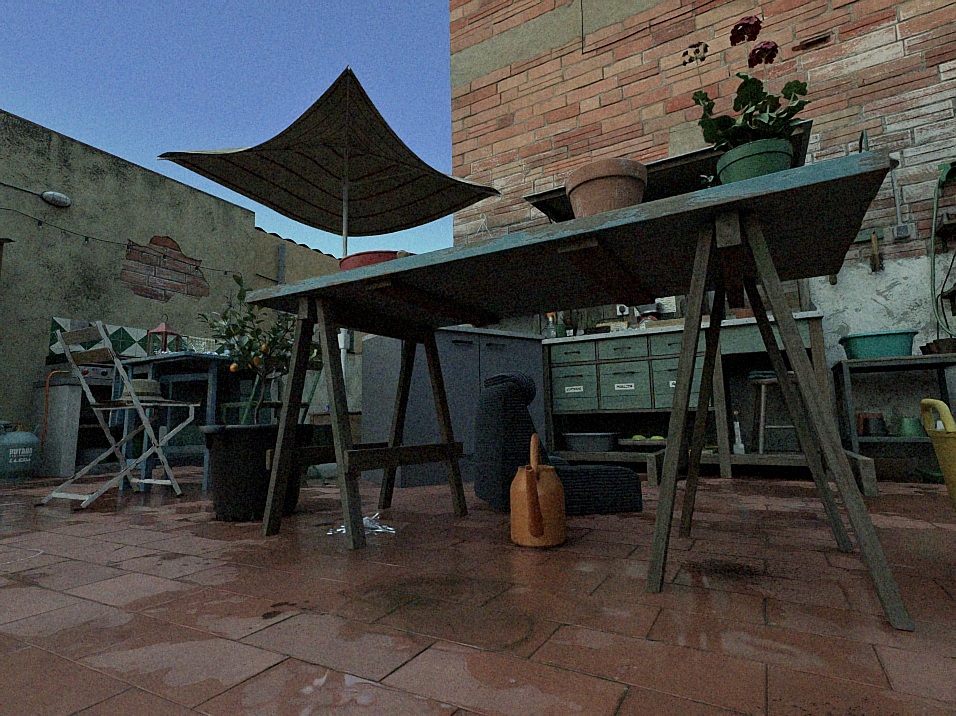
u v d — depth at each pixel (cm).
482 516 179.4
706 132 110.1
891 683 65.1
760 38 351.4
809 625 82.6
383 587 104.0
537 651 74.0
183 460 308.5
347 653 74.8
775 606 90.8
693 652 73.3
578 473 180.3
